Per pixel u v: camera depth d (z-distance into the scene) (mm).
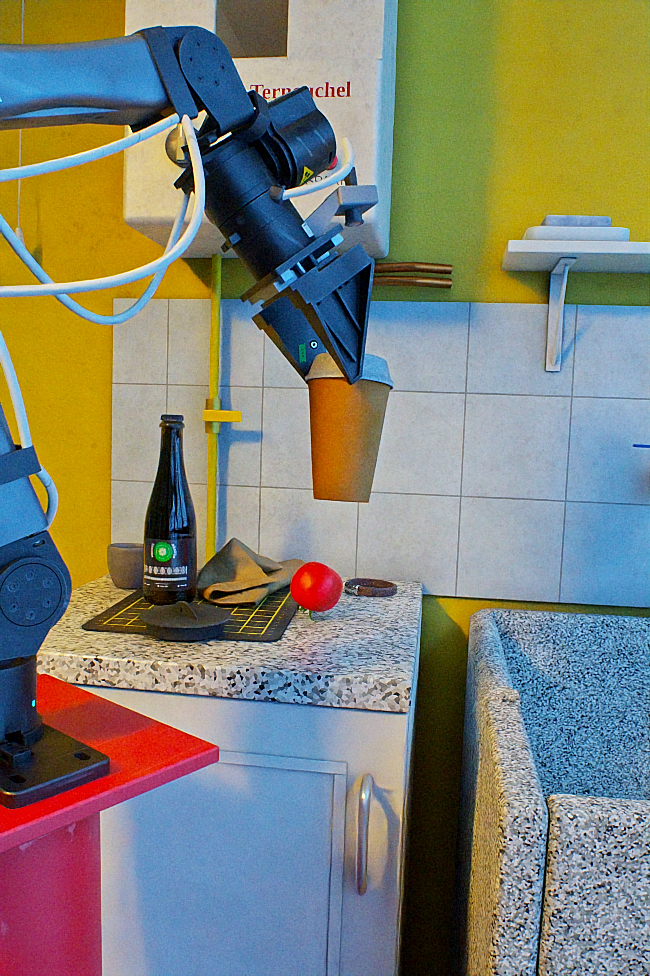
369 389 652
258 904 766
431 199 1127
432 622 1182
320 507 1182
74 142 1194
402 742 730
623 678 1103
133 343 1201
